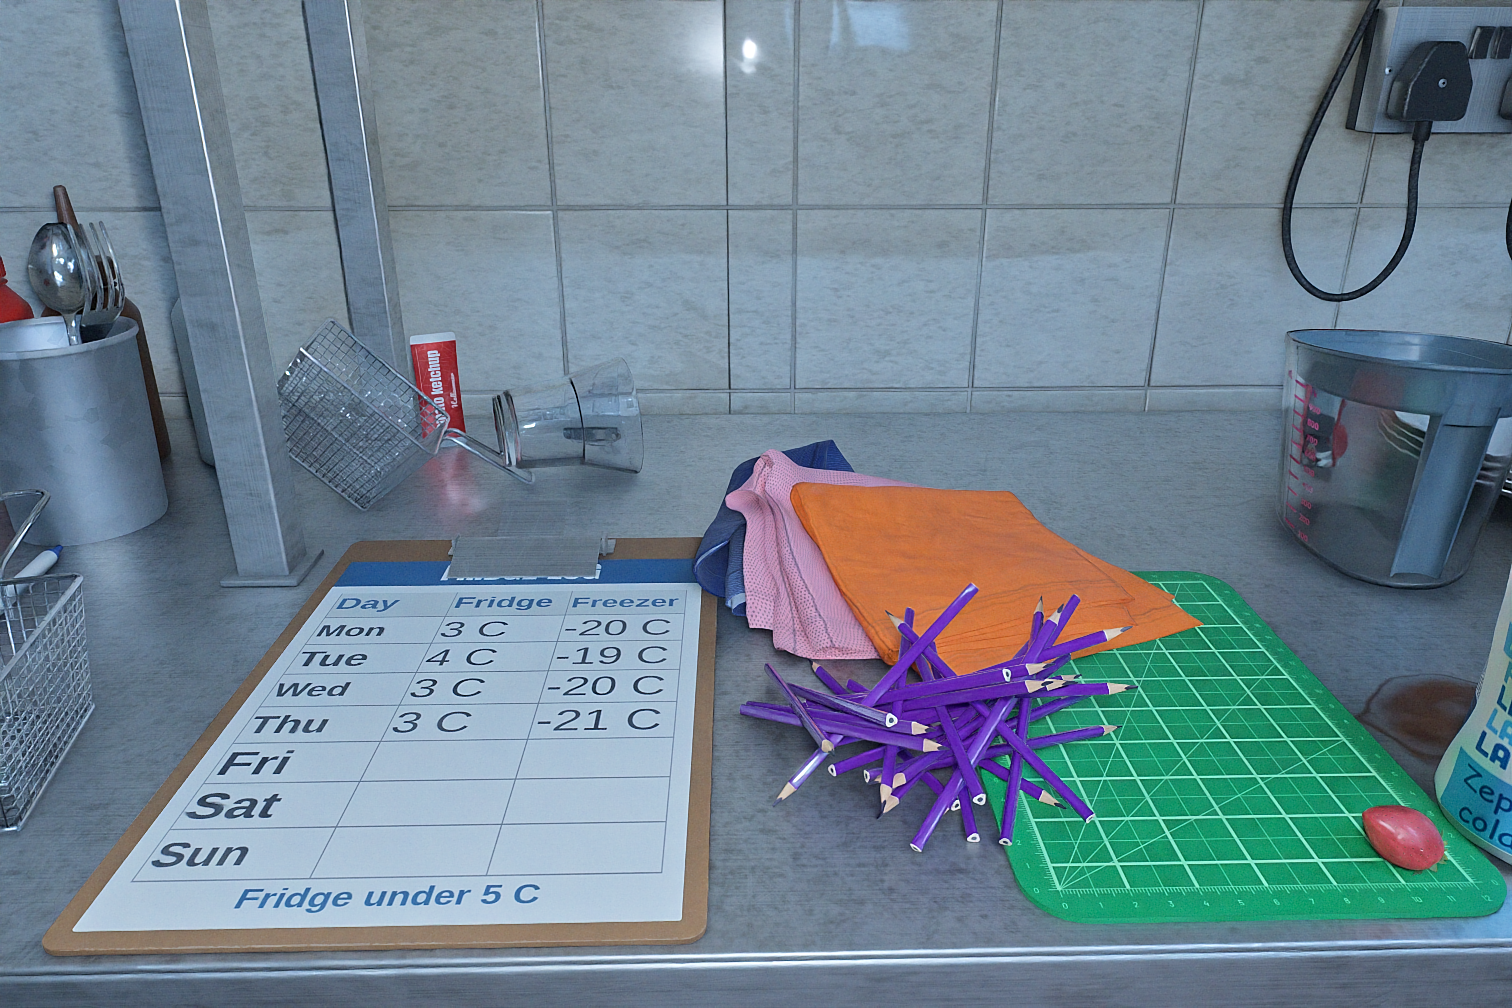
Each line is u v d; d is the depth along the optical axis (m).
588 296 0.872
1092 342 0.897
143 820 0.418
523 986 0.362
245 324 0.563
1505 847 0.393
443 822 0.417
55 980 0.357
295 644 0.544
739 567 0.598
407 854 0.400
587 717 0.483
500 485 0.755
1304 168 0.847
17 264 0.851
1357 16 0.805
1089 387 0.916
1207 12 0.801
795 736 0.476
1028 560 0.600
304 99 0.809
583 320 0.880
